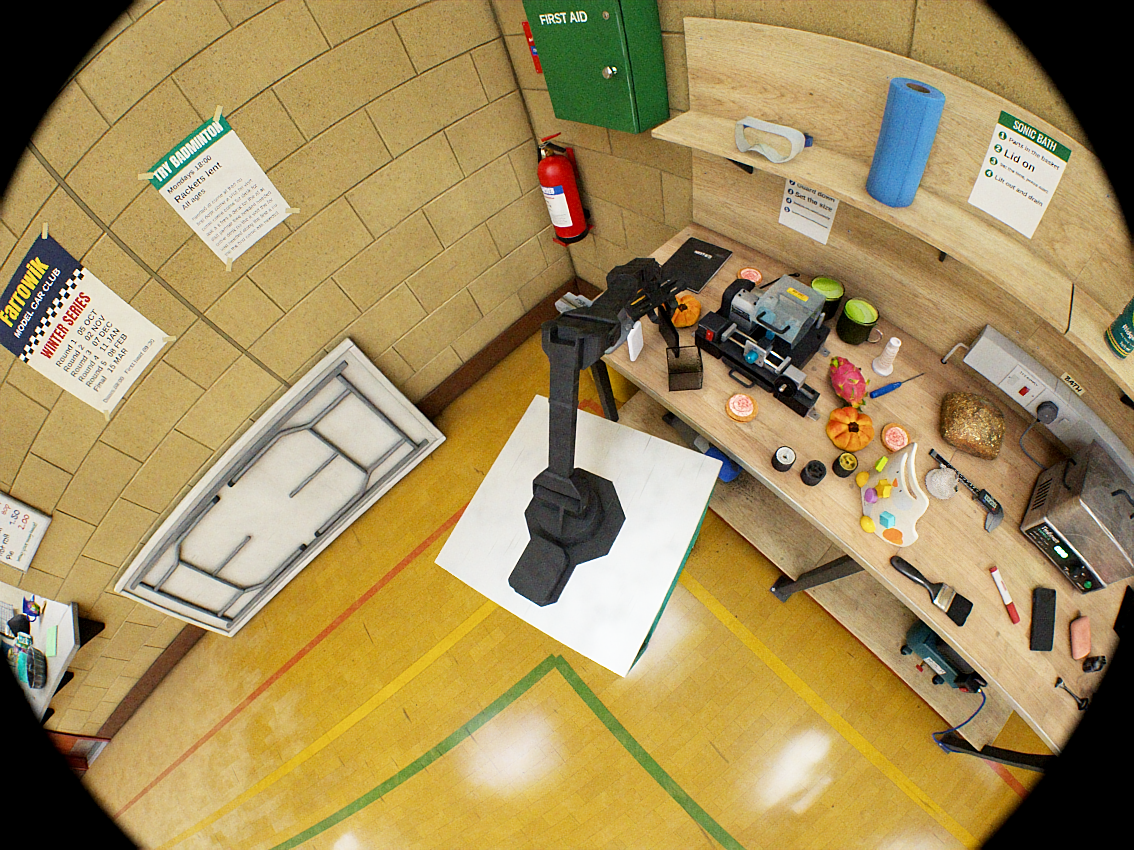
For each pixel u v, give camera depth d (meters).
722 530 1.569
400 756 1.394
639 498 0.826
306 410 1.605
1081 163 0.270
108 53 0.434
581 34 0.806
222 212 0.989
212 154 0.860
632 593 0.739
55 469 0.914
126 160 0.679
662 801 1.128
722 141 0.794
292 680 1.654
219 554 1.618
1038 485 0.575
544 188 1.503
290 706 1.587
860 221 0.776
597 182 1.493
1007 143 0.381
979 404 0.658
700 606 1.452
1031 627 0.476
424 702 1.498
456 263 1.729
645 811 1.122
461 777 1.312
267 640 1.792
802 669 1.238
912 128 0.448
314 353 1.533
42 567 0.960
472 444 2.068
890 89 0.440
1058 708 0.360
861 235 0.799
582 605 0.750
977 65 0.336
